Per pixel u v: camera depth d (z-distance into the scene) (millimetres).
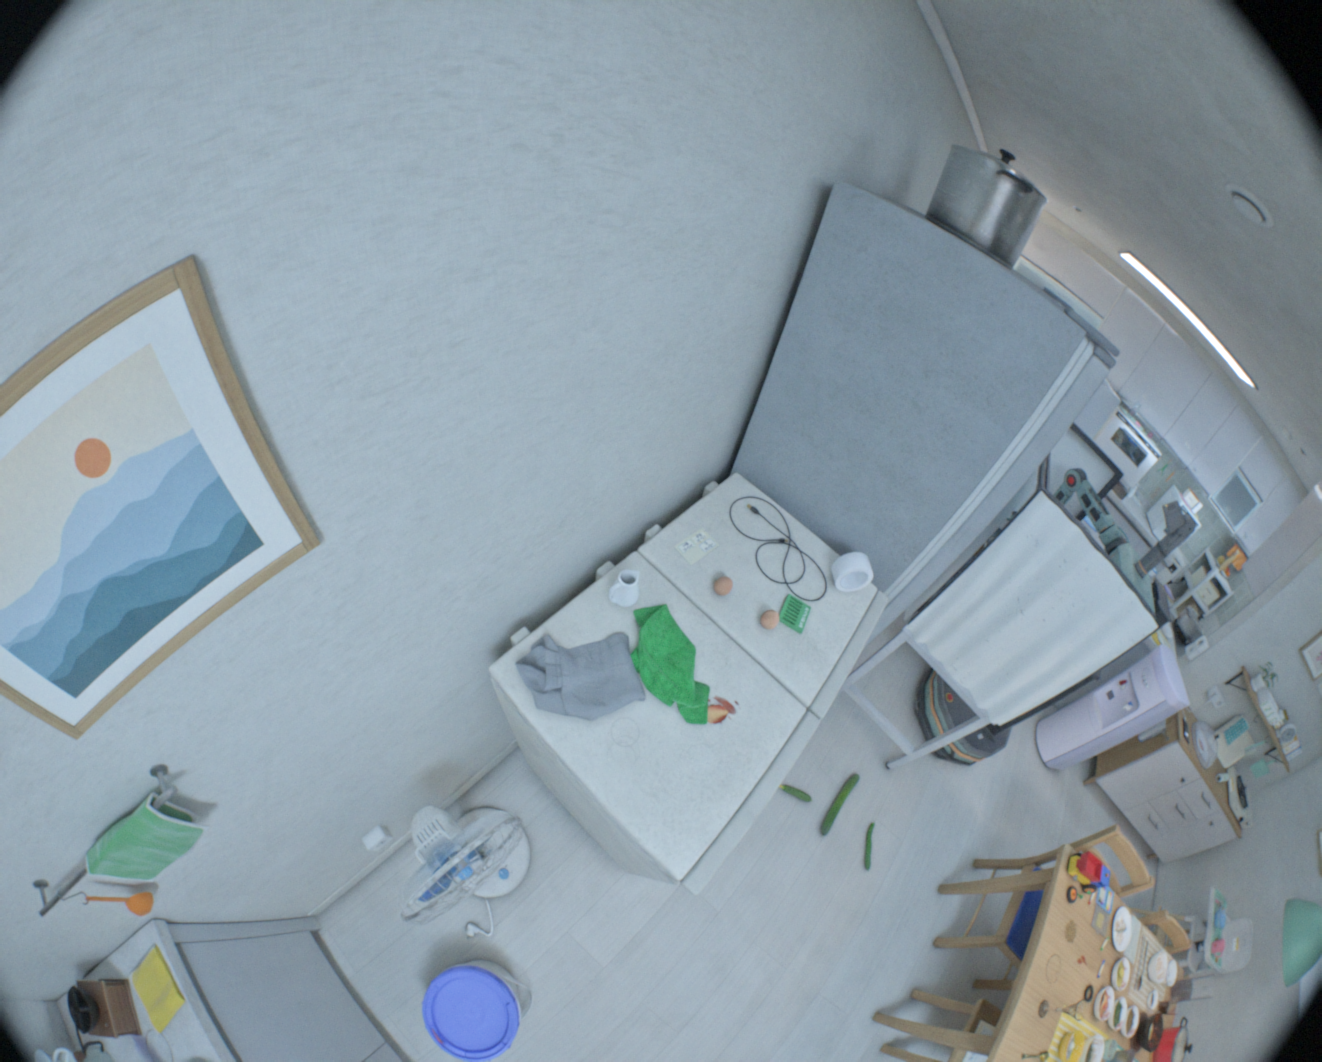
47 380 110
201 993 371
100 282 124
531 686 817
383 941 1073
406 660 751
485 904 1250
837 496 1162
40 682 159
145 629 275
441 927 1162
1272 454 1178
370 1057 675
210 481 287
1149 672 1277
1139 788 1421
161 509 251
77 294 111
